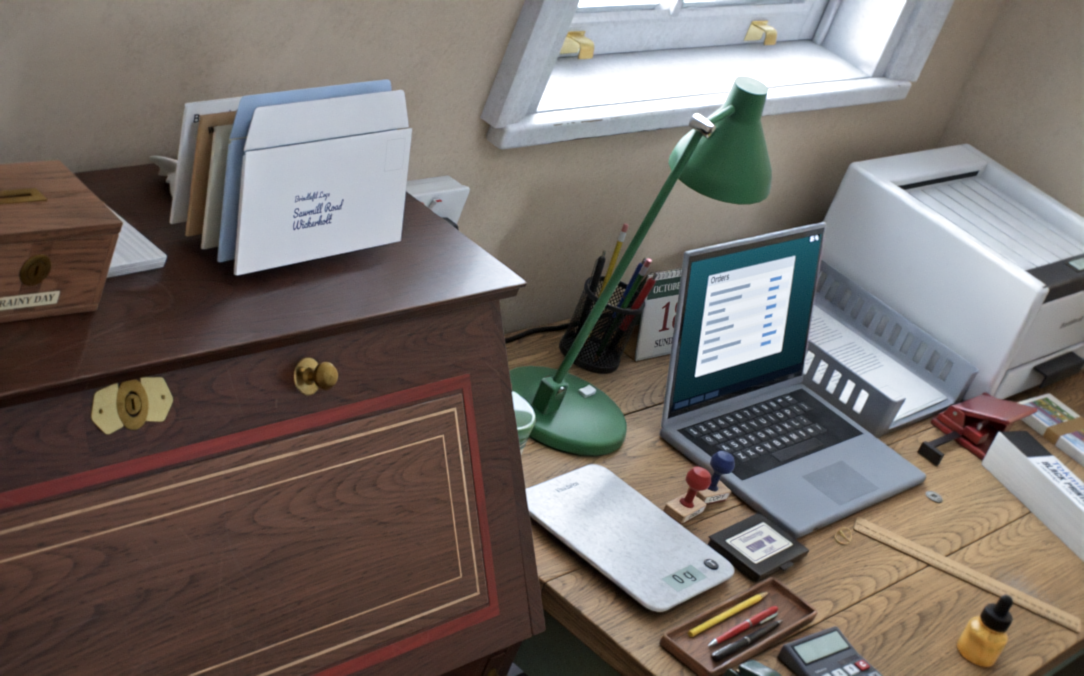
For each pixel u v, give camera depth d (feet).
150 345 5.385
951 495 8.739
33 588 5.058
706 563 7.412
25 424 5.072
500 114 7.606
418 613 6.162
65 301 5.327
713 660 6.987
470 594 6.350
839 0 9.986
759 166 7.803
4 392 4.951
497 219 8.165
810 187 10.166
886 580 7.910
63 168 5.445
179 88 6.338
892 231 9.713
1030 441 9.065
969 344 9.541
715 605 7.318
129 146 6.318
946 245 9.541
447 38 7.230
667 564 7.328
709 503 7.928
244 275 5.899
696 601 7.296
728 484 8.054
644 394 8.524
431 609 6.208
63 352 5.202
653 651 6.929
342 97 5.978
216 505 5.548
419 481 6.187
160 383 5.418
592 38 8.643
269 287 5.892
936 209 9.968
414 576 6.154
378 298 6.075
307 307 5.872
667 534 7.506
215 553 5.539
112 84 6.104
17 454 5.049
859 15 9.958
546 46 7.603
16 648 5.009
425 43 7.151
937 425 9.259
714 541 7.613
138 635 5.316
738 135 7.741
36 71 5.836
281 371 5.770
